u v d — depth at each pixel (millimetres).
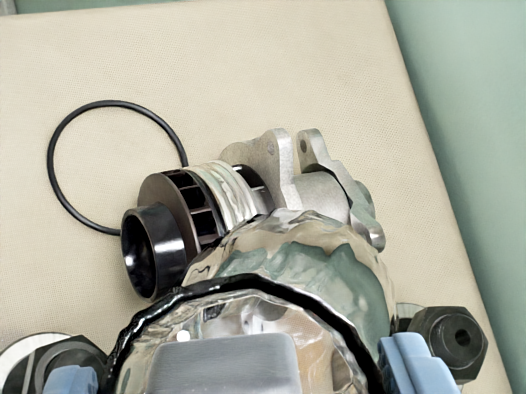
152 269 579
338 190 583
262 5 687
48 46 629
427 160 691
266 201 554
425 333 568
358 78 693
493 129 658
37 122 613
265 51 677
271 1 690
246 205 546
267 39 680
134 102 636
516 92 635
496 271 674
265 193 557
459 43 674
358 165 673
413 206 677
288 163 546
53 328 580
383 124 689
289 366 205
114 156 622
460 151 688
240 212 547
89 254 599
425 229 675
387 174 678
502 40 640
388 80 701
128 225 570
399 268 660
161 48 653
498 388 657
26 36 627
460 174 692
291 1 695
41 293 583
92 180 613
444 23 685
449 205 688
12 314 575
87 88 629
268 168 555
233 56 668
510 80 638
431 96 707
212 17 672
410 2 712
